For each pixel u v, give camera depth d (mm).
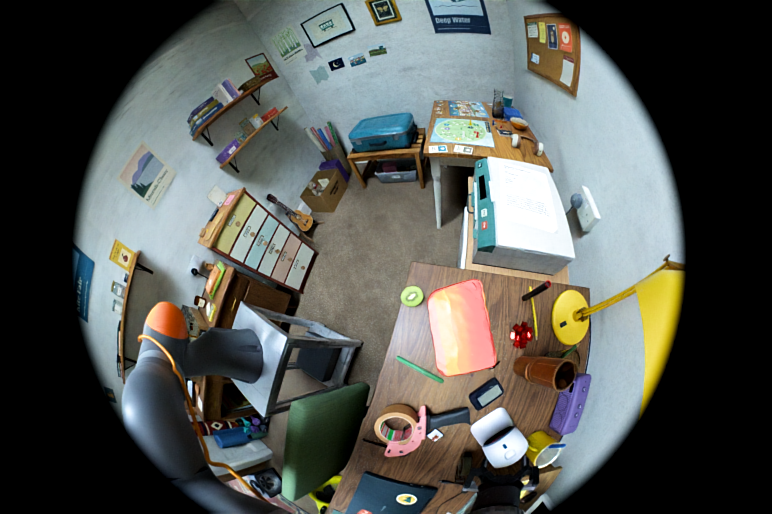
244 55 545
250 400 450
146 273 475
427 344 408
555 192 411
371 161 1854
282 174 1489
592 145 217
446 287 428
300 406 263
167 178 528
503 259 477
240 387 486
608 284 215
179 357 198
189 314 712
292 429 234
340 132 1715
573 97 196
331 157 1787
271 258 1137
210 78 447
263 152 1222
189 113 475
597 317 237
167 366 130
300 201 1790
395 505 160
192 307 783
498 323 371
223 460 385
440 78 911
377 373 1041
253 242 985
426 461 251
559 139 416
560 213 380
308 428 248
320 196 1586
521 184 469
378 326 1186
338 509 165
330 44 734
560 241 352
